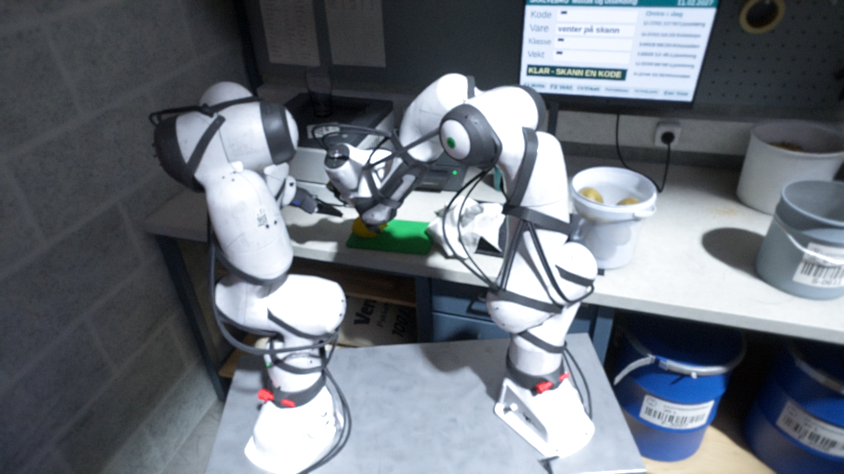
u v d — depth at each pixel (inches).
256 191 32.76
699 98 67.97
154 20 65.72
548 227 36.66
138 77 64.52
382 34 75.05
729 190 67.49
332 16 75.70
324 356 44.67
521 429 46.01
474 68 73.99
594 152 76.64
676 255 57.22
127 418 70.42
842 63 61.76
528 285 38.03
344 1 74.03
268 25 79.28
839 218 52.73
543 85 68.41
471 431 46.45
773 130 64.88
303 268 77.48
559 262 40.46
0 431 54.37
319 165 65.29
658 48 62.33
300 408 44.23
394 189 45.33
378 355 53.99
